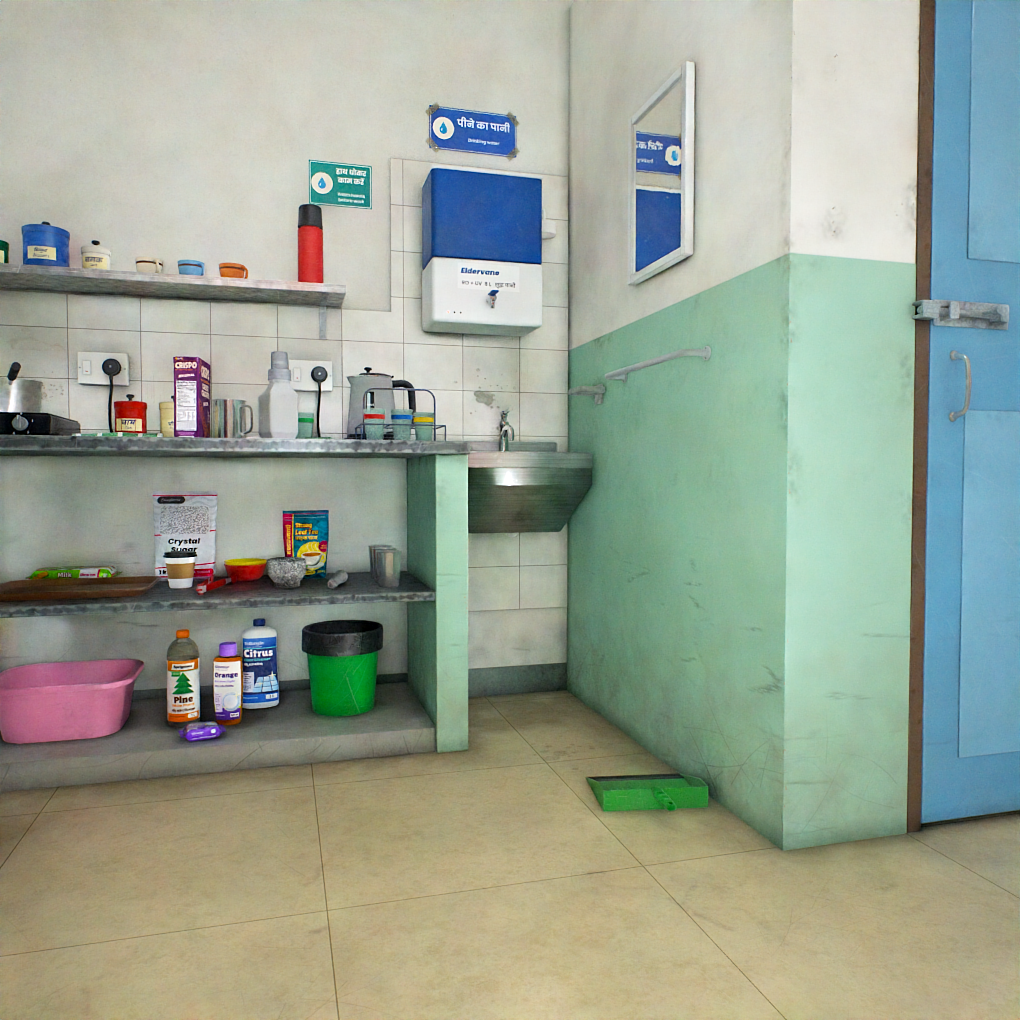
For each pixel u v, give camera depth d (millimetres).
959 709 1761
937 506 1730
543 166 2820
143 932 1355
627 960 1277
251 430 2408
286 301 2568
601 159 2553
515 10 2775
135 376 2479
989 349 1754
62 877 1542
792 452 1630
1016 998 1184
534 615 2864
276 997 1186
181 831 1743
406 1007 1163
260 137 2565
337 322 2636
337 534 2670
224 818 1809
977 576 1761
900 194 1682
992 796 1795
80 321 2433
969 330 1738
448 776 2065
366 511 2693
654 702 2218
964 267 1729
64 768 1995
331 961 1274
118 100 2452
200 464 2548
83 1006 1165
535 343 2820
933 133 1698
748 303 1757
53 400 2420
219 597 2116
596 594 2620
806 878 1539
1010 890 1495
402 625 2738
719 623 1885
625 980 1226
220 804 1887
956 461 1740
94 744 2097
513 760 2182
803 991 1200
